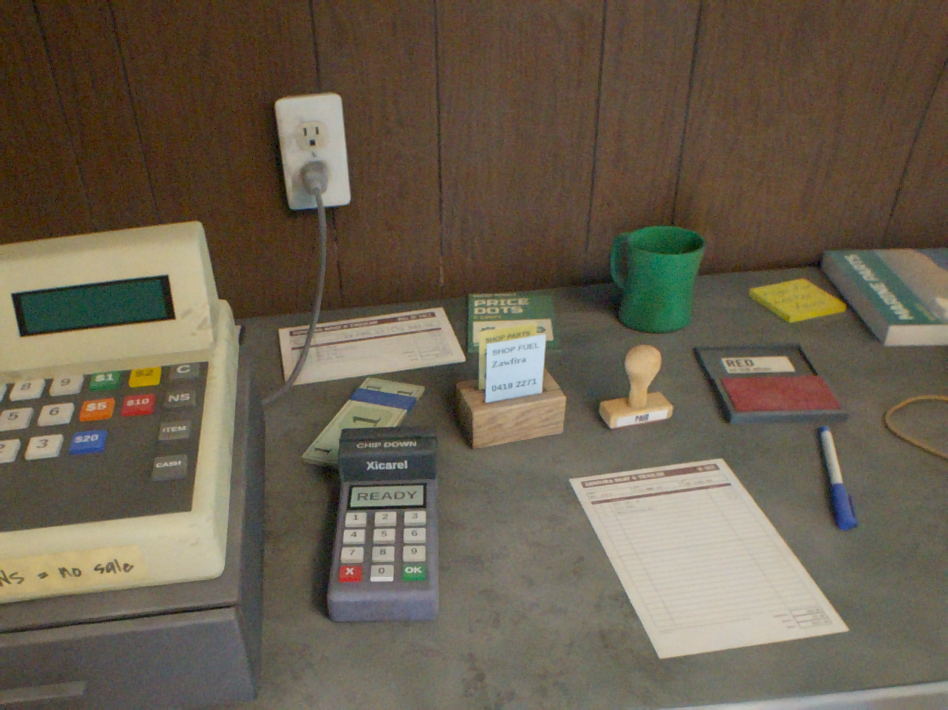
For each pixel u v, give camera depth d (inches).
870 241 40.72
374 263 40.59
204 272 26.06
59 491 21.34
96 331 26.25
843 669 22.57
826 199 39.27
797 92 36.05
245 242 39.65
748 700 22.18
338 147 35.93
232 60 34.50
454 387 34.97
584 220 39.64
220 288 41.08
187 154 36.92
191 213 38.64
